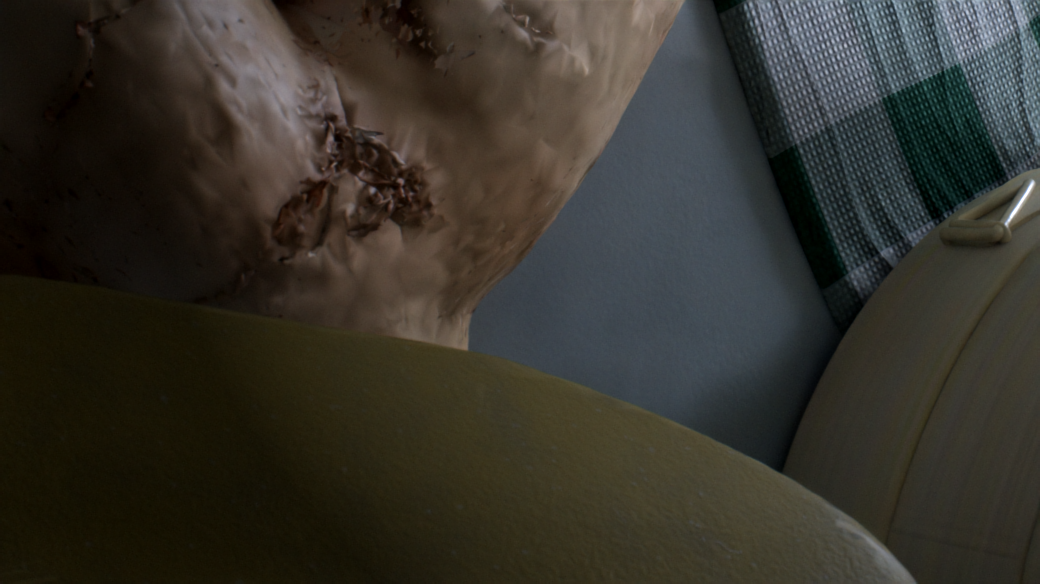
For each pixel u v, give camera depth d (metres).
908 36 0.251
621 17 0.163
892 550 0.199
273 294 0.128
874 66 0.244
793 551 0.086
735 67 0.224
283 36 0.136
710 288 0.217
